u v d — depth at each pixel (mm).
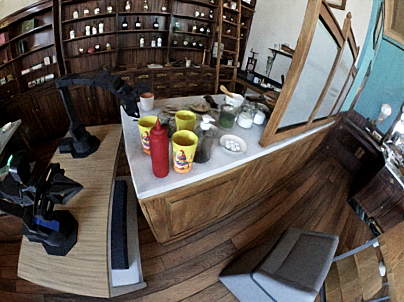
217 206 919
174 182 459
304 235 518
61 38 970
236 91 2800
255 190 1169
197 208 764
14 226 478
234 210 1268
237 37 1913
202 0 1595
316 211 1402
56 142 1658
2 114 830
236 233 1190
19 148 1306
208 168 524
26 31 565
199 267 936
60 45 1092
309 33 306
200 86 2352
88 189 546
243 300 659
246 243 1120
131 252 828
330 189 1701
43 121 1391
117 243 776
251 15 1918
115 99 1797
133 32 1574
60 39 970
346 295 426
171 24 1600
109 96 1724
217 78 2131
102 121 1900
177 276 859
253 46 2251
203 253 1029
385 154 1117
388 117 1680
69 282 245
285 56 1797
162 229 746
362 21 560
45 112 1348
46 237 276
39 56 986
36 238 287
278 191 1606
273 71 2099
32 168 783
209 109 815
